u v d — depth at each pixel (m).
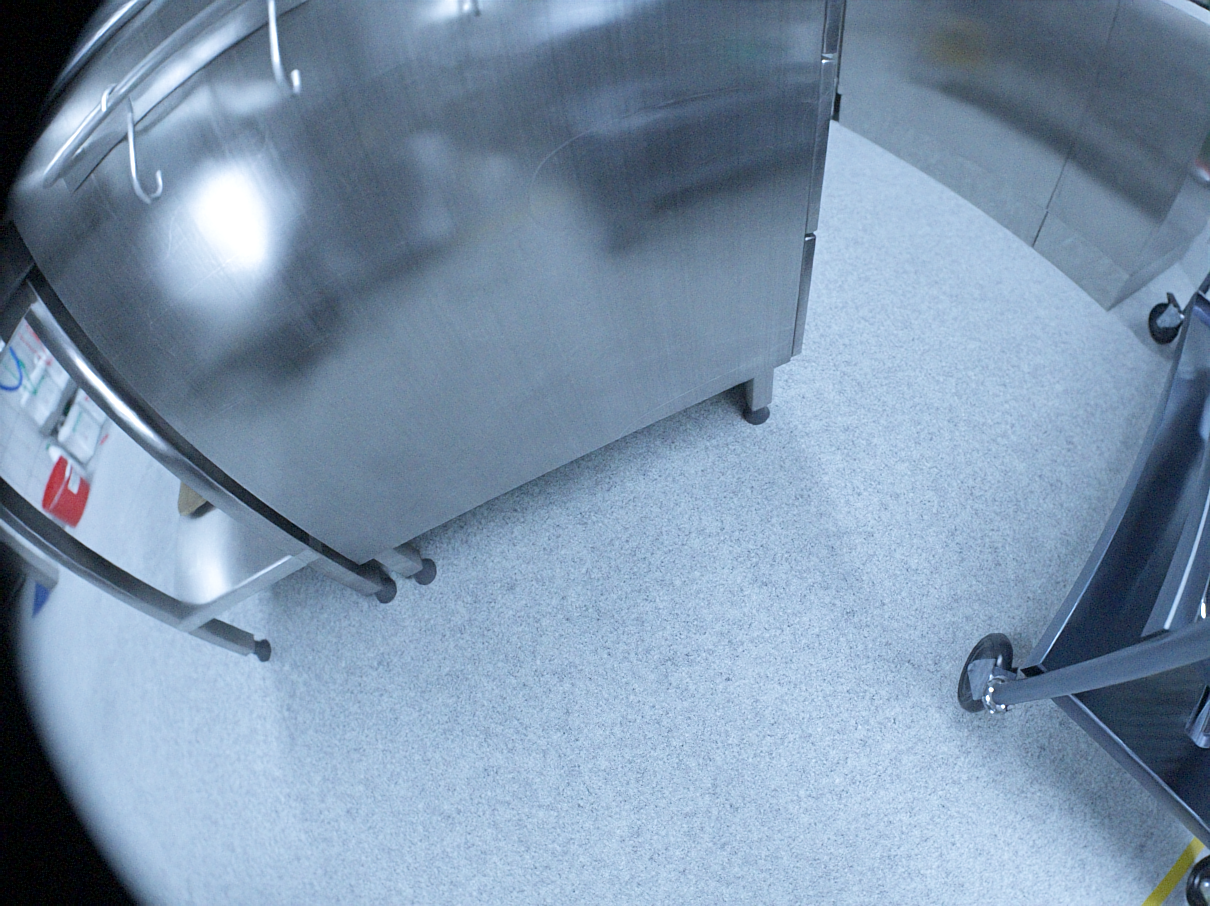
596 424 0.631
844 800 0.537
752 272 0.573
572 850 0.480
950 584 0.719
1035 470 0.838
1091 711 0.428
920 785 0.542
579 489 0.812
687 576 0.730
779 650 0.666
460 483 0.563
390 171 0.268
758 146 0.437
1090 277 1.133
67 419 0.599
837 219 1.299
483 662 0.633
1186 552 0.295
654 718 0.605
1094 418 0.911
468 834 0.470
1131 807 0.463
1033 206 1.198
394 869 0.404
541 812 0.509
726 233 0.506
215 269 0.210
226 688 0.502
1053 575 0.718
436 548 0.736
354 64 0.192
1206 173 0.789
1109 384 0.971
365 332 0.349
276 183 0.210
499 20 0.231
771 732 0.597
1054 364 0.999
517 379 0.500
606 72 0.307
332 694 0.558
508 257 0.389
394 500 0.512
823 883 0.464
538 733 0.579
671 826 0.514
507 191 0.342
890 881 0.459
